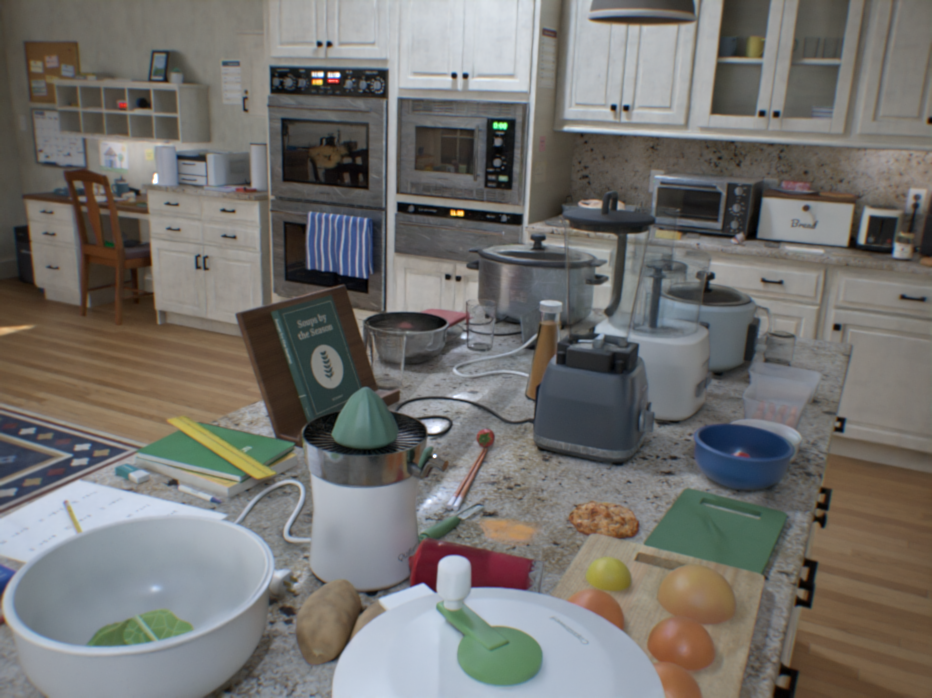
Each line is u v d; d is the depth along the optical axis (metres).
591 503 1.286
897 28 3.581
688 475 1.444
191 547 0.999
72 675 0.767
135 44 5.912
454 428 1.609
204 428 1.476
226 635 0.813
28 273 6.551
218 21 5.552
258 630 0.867
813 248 3.862
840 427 2.032
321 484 1.036
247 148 5.694
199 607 0.985
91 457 3.588
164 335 5.395
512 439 1.568
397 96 4.418
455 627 0.715
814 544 3.111
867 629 2.612
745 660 0.935
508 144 4.169
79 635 0.925
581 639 0.709
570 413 1.468
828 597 2.776
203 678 0.806
